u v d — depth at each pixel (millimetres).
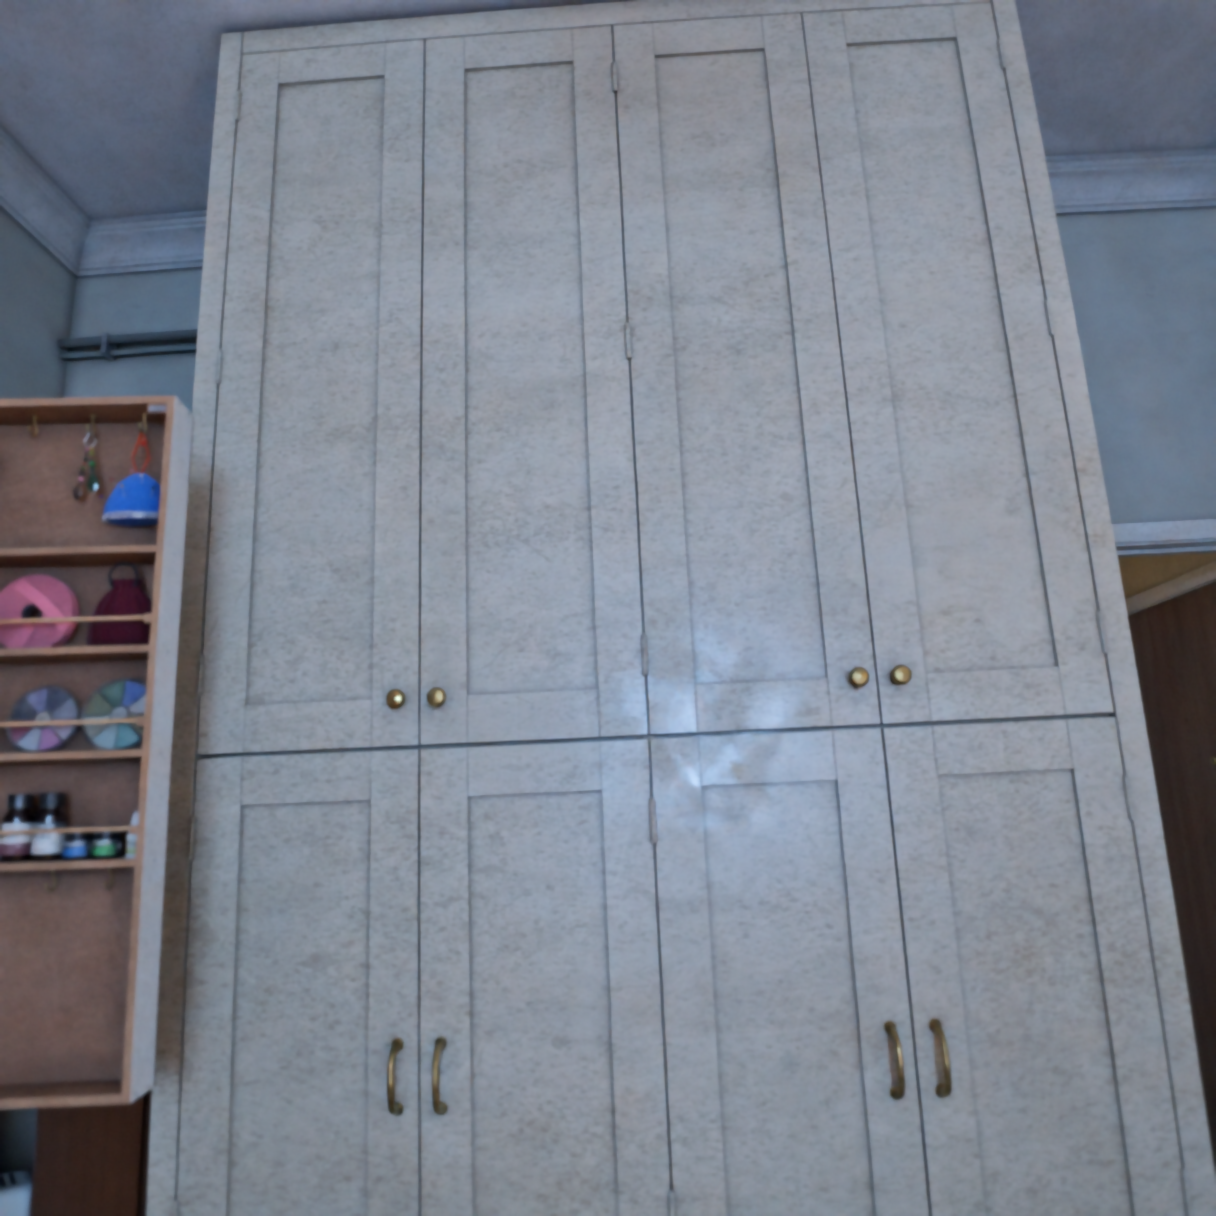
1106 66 2060
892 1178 1345
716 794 1489
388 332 1692
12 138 2128
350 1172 1387
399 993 1435
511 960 1446
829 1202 1349
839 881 1450
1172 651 2906
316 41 1848
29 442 1355
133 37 1872
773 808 1480
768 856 1464
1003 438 1602
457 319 1691
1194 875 2837
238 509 1627
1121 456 2262
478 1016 1430
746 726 1503
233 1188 1389
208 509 1630
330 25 1856
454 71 1816
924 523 1574
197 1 1797
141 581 1292
